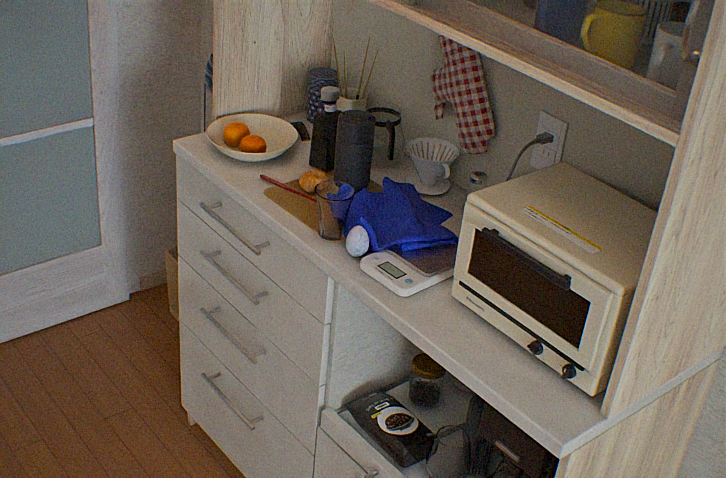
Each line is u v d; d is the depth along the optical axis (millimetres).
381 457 1898
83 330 2982
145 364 2870
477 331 1658
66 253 2900
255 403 2244
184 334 2464
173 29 2802
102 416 2660
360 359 2008
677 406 1668
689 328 1530
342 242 1869
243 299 2142
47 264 2857
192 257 2294
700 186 1311
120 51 2723
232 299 2185
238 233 1992
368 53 2235
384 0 1631
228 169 2086
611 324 1432
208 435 2529
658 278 1361
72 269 2926
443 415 2047
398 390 2105
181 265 2358
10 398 2684
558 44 1395
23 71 2528
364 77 2272
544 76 1396
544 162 1882
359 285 1748
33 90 2574
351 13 2243
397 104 2203
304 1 2219
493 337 1647
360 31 2235
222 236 2137
